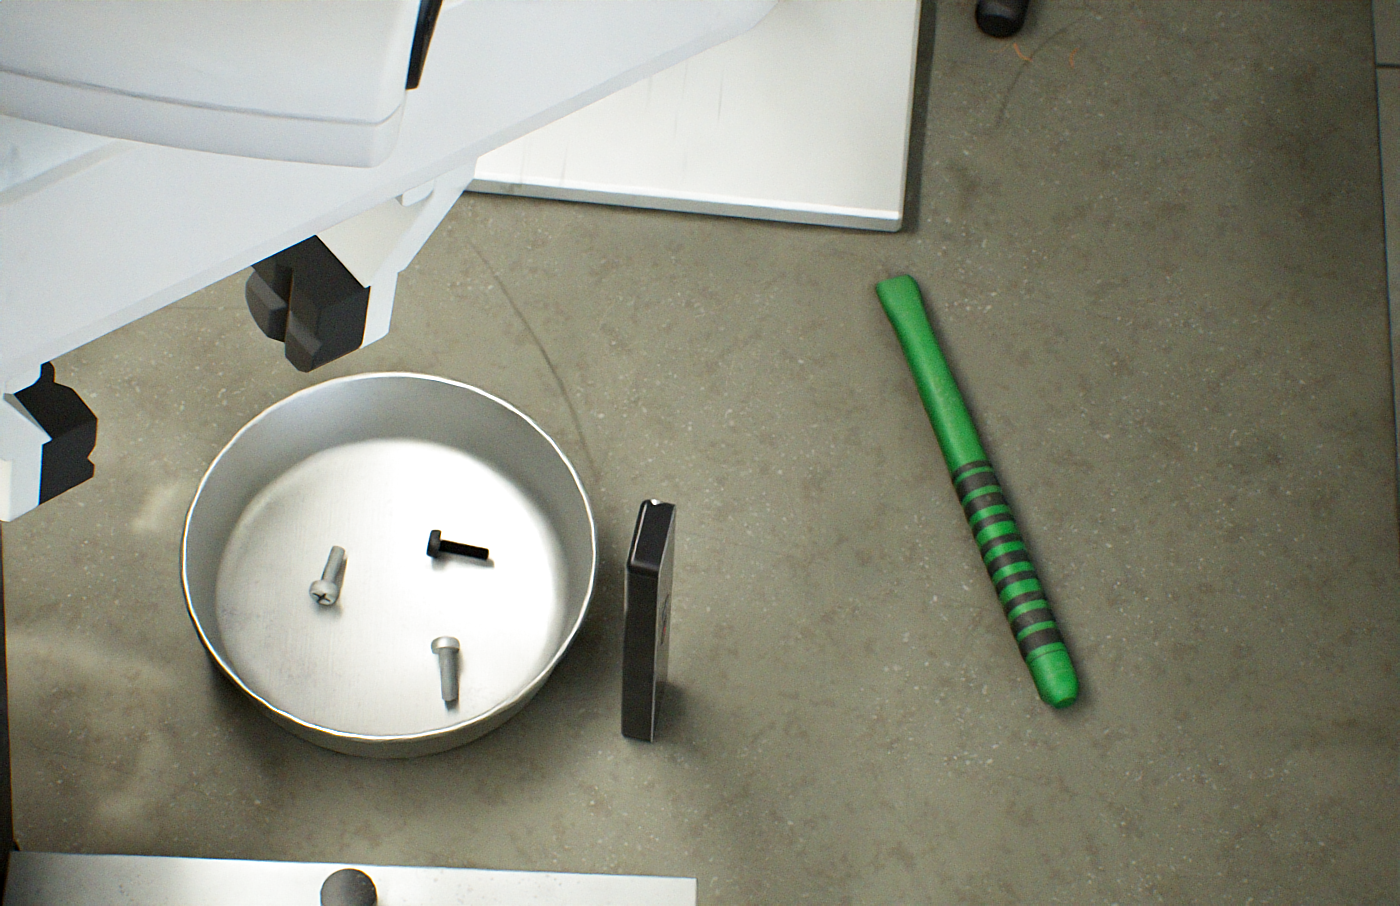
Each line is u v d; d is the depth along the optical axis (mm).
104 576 1143
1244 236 1205
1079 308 1192
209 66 444
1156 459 1170
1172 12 1241
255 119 449
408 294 1187
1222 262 1201
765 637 1140
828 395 1176
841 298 1191
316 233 584
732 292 1191
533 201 1203
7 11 442
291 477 1155
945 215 1205
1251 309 1194
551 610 1140
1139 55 1233
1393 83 2249
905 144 1204
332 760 1119
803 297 1191
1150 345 1187
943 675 1136
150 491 1155
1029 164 1214
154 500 1154
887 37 1220
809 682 1134
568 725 1126
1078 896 1107
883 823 1115
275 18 444
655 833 1112
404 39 447
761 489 1161
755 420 1172
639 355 1180
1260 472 1169
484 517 1153
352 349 631
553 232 1199
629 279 1192
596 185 1194
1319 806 1121
